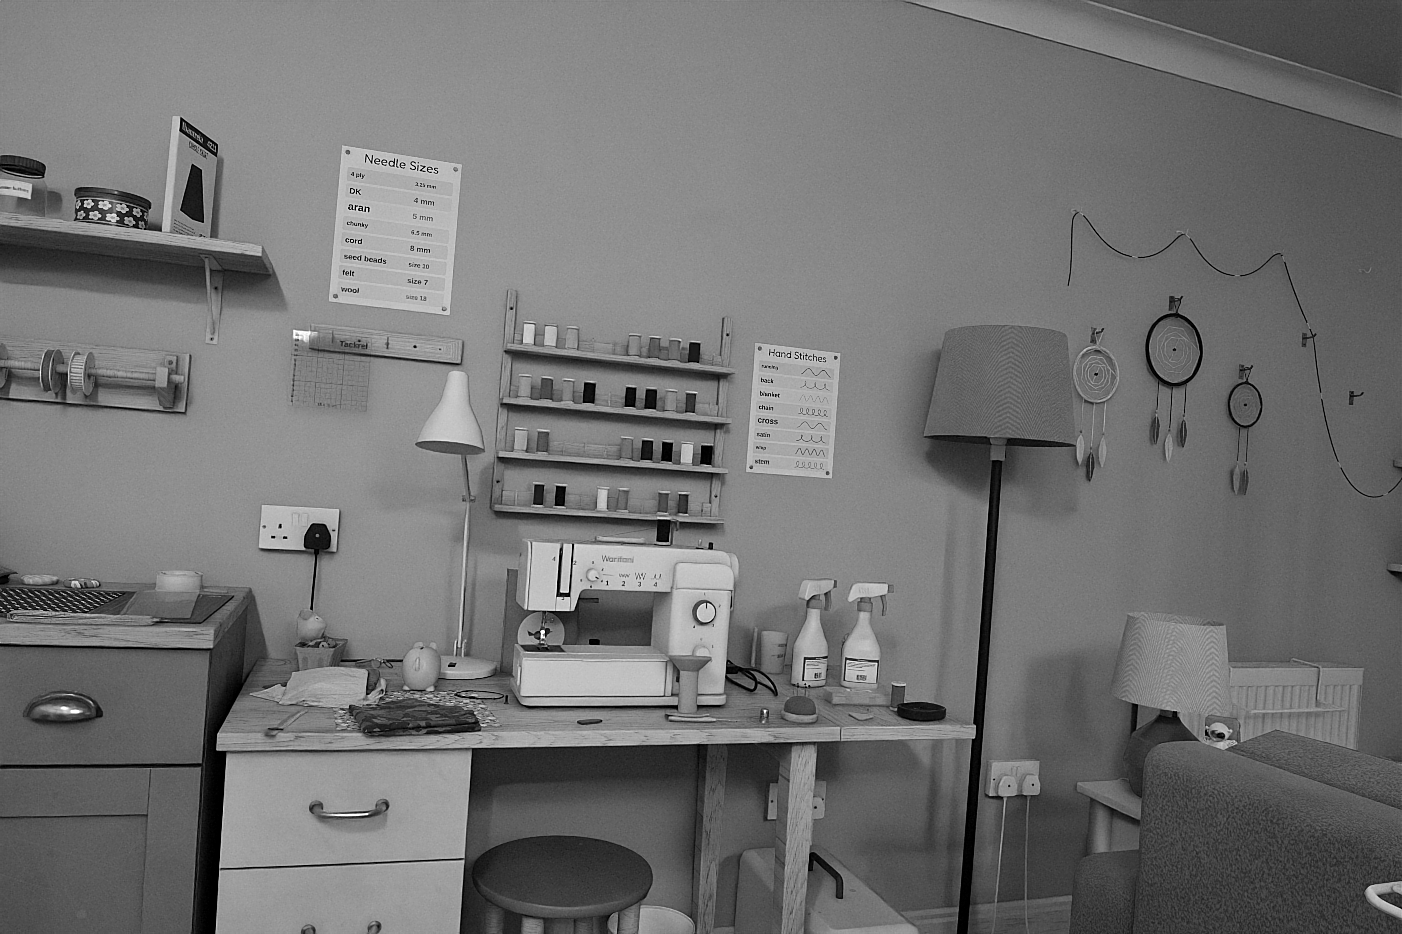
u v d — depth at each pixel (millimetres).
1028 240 2506
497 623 2079
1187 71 2661
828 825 2337
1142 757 2021
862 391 2355
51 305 1805
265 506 1907
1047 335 2122
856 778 2360
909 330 2395
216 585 1902
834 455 2332
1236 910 1249
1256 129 2759
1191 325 2655
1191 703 1946
